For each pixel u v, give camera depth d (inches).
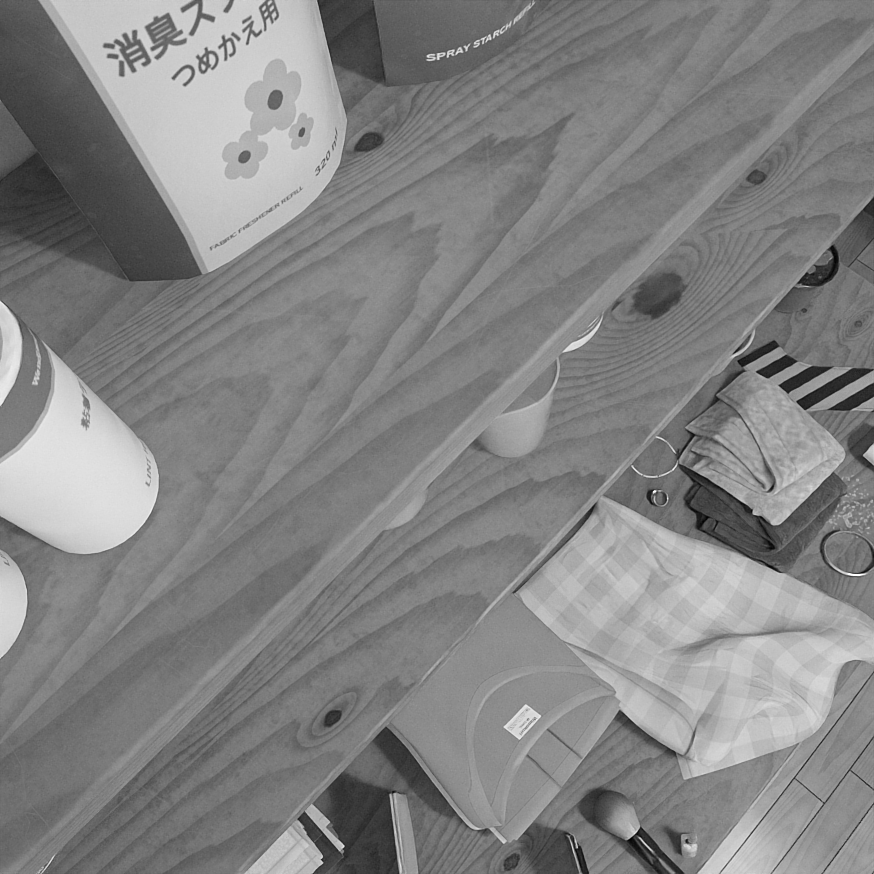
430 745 35.26
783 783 65.78
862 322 46.24
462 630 23.44
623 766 37.84
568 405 25.99
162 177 11.16
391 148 14.16
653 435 25.60
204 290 13.20
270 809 21.78
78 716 10.71
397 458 11.95
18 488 9.28
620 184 13.66
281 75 11.35
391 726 36.80
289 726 22.60
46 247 13.70
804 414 42.21
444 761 34.98
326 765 22.17
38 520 10.12
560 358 26.64
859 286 47.15
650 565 40.77
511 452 25.46
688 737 36.28
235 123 11.27
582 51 14.87
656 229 13.29
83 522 10.57
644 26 15.07
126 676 10.89
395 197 13.75
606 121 14.20
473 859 36.57
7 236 13.83
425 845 36.88
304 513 11.68
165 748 22.49
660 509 42.54
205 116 10.85
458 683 36.91
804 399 44.42
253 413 12.32
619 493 42.97
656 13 15.19
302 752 22.32
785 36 14.85
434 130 14.28
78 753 10.52
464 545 24.40
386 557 24.36
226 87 10.78
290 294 13.10
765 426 41.52
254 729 22.61
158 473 12.01
